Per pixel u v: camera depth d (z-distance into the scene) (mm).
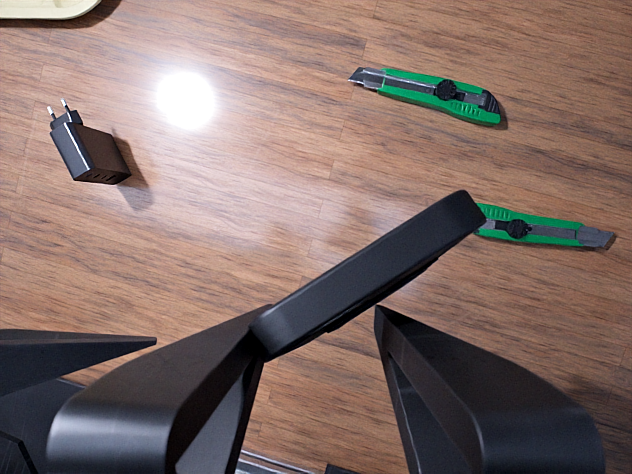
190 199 532
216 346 100
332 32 505
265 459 530
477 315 510
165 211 535
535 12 485
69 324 555
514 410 70
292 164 518
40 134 544
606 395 502
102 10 528
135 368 85
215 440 104
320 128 513
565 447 66
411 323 119
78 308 553
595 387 502
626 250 491
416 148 505
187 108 526
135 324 547
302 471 526
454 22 493
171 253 538
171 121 528
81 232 547
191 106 525
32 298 558
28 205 551
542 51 486
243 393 115
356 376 526
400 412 113
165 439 67
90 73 534
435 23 495
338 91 509
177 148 530
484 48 492
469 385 79
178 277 539
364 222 515
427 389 91
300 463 539
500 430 67
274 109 516
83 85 535
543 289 501
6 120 547
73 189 544
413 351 100
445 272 510
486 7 489
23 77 542
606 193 489
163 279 541
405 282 156
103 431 67
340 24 504
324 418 533
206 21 518
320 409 533
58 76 538
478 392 76
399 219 511
